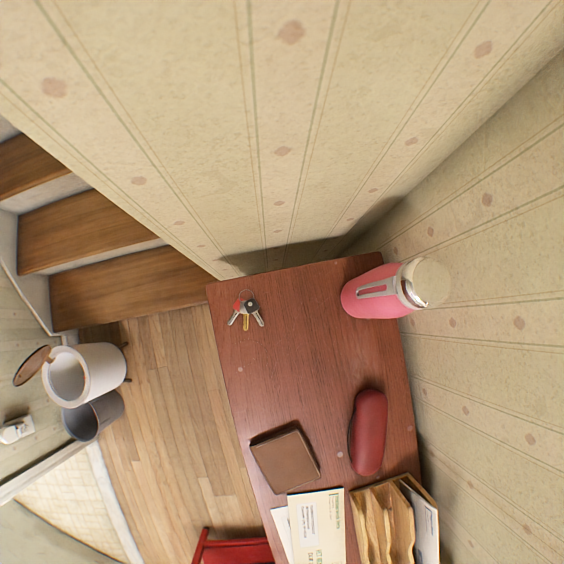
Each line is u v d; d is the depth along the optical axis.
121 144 0.152
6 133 0.652
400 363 0.441
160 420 1.134
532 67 0.122
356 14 0.095
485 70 0.131
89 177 0.173
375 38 0.110
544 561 0.149
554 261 0.161
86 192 0.863
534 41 0.100
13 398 0.686
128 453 1.099
